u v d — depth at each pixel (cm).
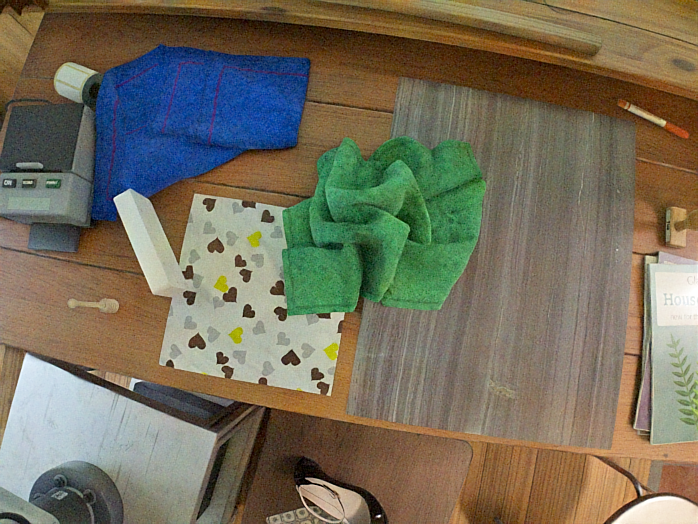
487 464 128.2
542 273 61.9
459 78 66.8
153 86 67.5
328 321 62.0
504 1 59.8
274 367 61.3
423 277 61.3
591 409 59.0
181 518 69.4
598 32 58.8
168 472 70.5
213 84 64.4
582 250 62.2
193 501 69.8
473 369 60.4
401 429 59.8
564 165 64.1
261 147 63.8
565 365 60.0
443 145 62.2
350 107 66.9
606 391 59.3
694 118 65.1
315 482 81.7
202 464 70.6
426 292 61.0
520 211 63.3
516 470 127.7
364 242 58.1
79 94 62.9
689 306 59.4
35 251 64.7
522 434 58.9
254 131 63.4
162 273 56.6
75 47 69.8
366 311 61.9
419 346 61.0
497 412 59.4
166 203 65.2
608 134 64.7
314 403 60.6
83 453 71.2
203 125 63.7
